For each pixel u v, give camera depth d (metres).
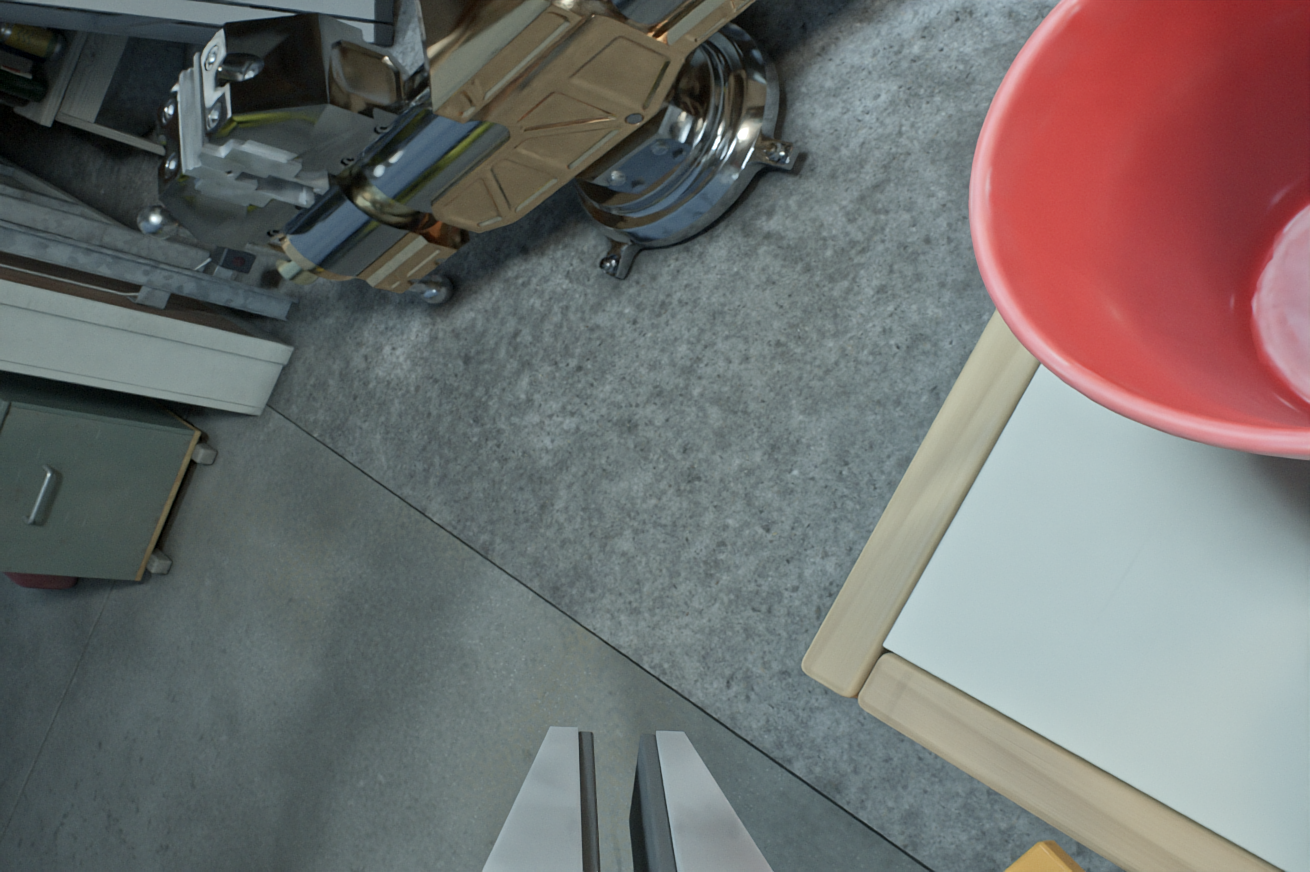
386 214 1.597
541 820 0.129
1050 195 0.205
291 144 1.392
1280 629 0.241
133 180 2.940
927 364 1.302
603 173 1.535
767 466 1.420
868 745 1.251
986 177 0.196
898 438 1.307
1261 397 0.229
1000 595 0.282
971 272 1.290
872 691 0.299
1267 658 0.241
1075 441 0.278
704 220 1.533
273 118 1.343
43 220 2.317
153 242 2.467
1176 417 0.166
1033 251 0.199
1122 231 0.219
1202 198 0.232
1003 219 0.196
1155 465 0.264
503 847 0.123
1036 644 0.274
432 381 1.914
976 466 0.294
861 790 1.245
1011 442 0.289
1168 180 0.224
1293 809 0.232
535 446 1.711
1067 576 0.272
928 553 0.298
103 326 2.006
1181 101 0.213
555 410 1.699
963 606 0.288
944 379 1.284
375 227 1.590
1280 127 0.227
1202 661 0.249
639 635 1.499
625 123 1.441
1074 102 0.203
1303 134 0.230
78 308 1.958
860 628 0.305
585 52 1.308
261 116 1.337
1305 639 0.237
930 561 0.297
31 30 2.418
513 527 1.705
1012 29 1.322
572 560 1.609
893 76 1.420
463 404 1.846
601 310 1.679
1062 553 0.274
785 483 1.397
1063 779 0.263
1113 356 0.191
